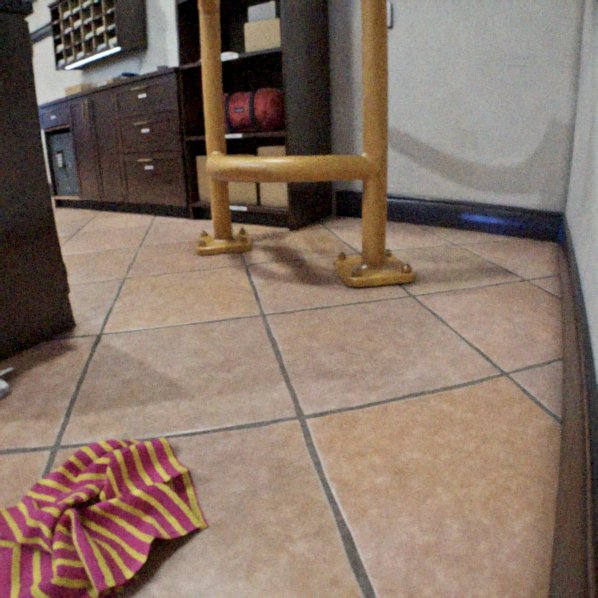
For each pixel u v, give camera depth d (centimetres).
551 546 44.6
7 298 91.5
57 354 95.8
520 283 129.7
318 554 47.6
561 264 133.7
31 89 86.0
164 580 43.7
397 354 92.8
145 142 232.3
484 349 92.6
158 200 241.6
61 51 279.0
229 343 100.3
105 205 284.6
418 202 204.1
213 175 137.5
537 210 174.7
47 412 74.3
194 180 229.1
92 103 247.6
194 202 232.0
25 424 70.4
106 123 246.2
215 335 104.3
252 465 62.9
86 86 289.0
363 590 42.6
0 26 76.0
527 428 66.4
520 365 85.2
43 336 101.8
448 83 177.3
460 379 82.2
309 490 57.9
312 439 68.5
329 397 79.2
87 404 77.3
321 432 69.9
